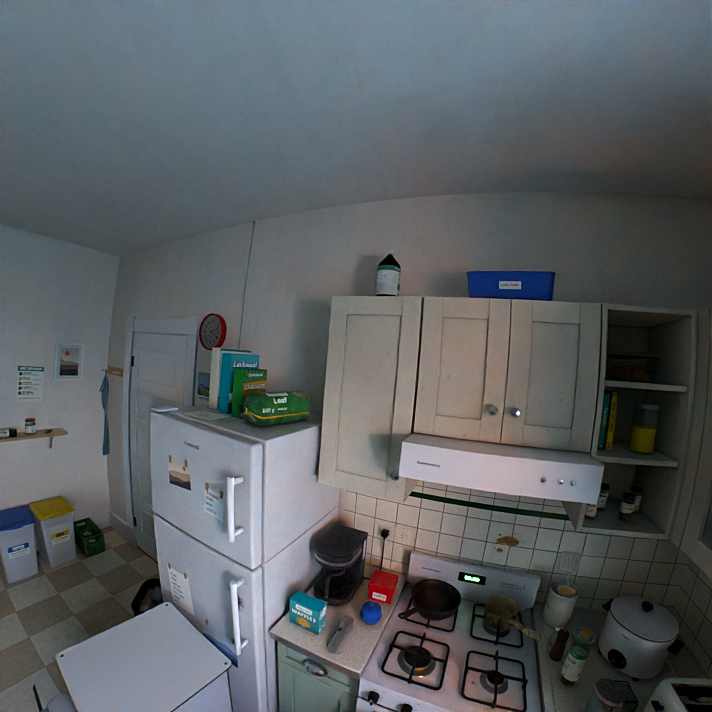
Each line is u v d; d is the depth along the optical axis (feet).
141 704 1.828
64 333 7.050
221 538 3.086
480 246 4.274
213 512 3.132
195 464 3.265
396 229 4.794
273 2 1.638
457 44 1.928
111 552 6.992
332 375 3.930
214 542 3.133
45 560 5.691
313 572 4.137
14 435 5.508
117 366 8.066
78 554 6.453
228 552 3.042
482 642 3.037
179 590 3.435
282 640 2.958
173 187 4.515
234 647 3.018
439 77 2.313
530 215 3.991
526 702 2.113
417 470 2.998
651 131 2.266
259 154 3.731
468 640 3.088
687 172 2.626
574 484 2.397
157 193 4.678
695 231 3.030
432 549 4.301
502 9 1.550
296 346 5.420
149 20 1.645
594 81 1.949
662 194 3.184
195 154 3.646
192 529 3.293
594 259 3.631
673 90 1.741
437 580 3.998
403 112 2.847
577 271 3.726
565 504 3.270
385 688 2.430
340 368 3.891
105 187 4.280
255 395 3.661
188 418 3.632
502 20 1.637
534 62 1.941
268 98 2.700
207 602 3.204
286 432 3.545
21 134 2.624
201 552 3.229
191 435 3.300
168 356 6.973
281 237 5.692
